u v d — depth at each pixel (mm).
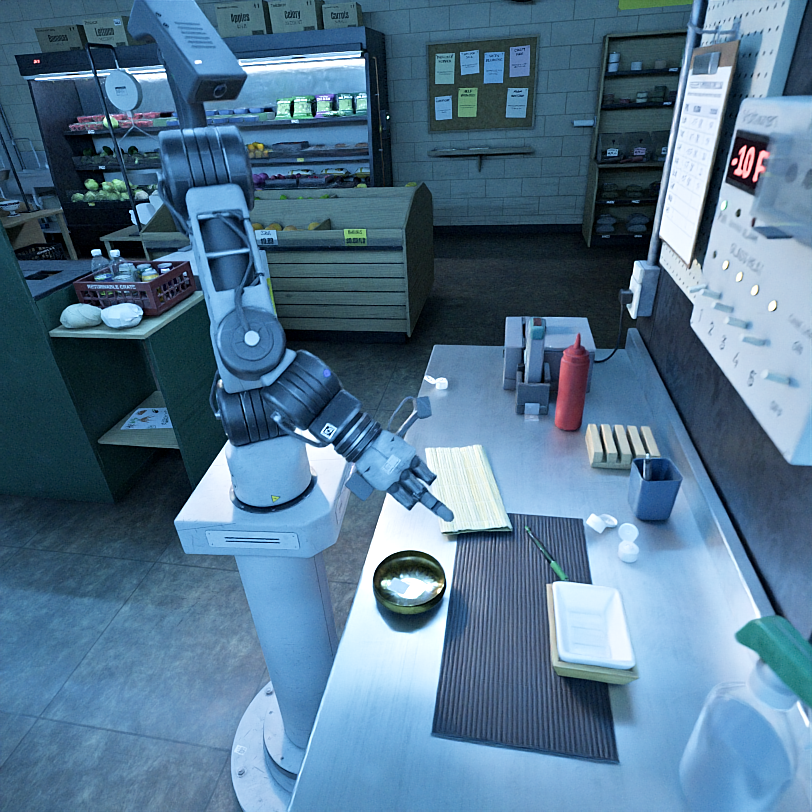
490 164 6079
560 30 5354
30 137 6863
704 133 853
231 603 1910
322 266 3527
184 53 759
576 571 800
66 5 6022
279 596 1051
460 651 696
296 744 1339
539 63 5522
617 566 809
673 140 1127
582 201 6105
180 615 1876
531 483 987
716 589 764
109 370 2349
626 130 5667
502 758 587
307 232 3382
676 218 977
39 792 1412
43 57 5539
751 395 603
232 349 582
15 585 2035
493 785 565
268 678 1656
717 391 878
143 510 2374
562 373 1078
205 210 615
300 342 3902
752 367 604
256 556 997
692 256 888
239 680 1655
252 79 5946
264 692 1567
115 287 2058
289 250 3463
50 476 2405
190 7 806
